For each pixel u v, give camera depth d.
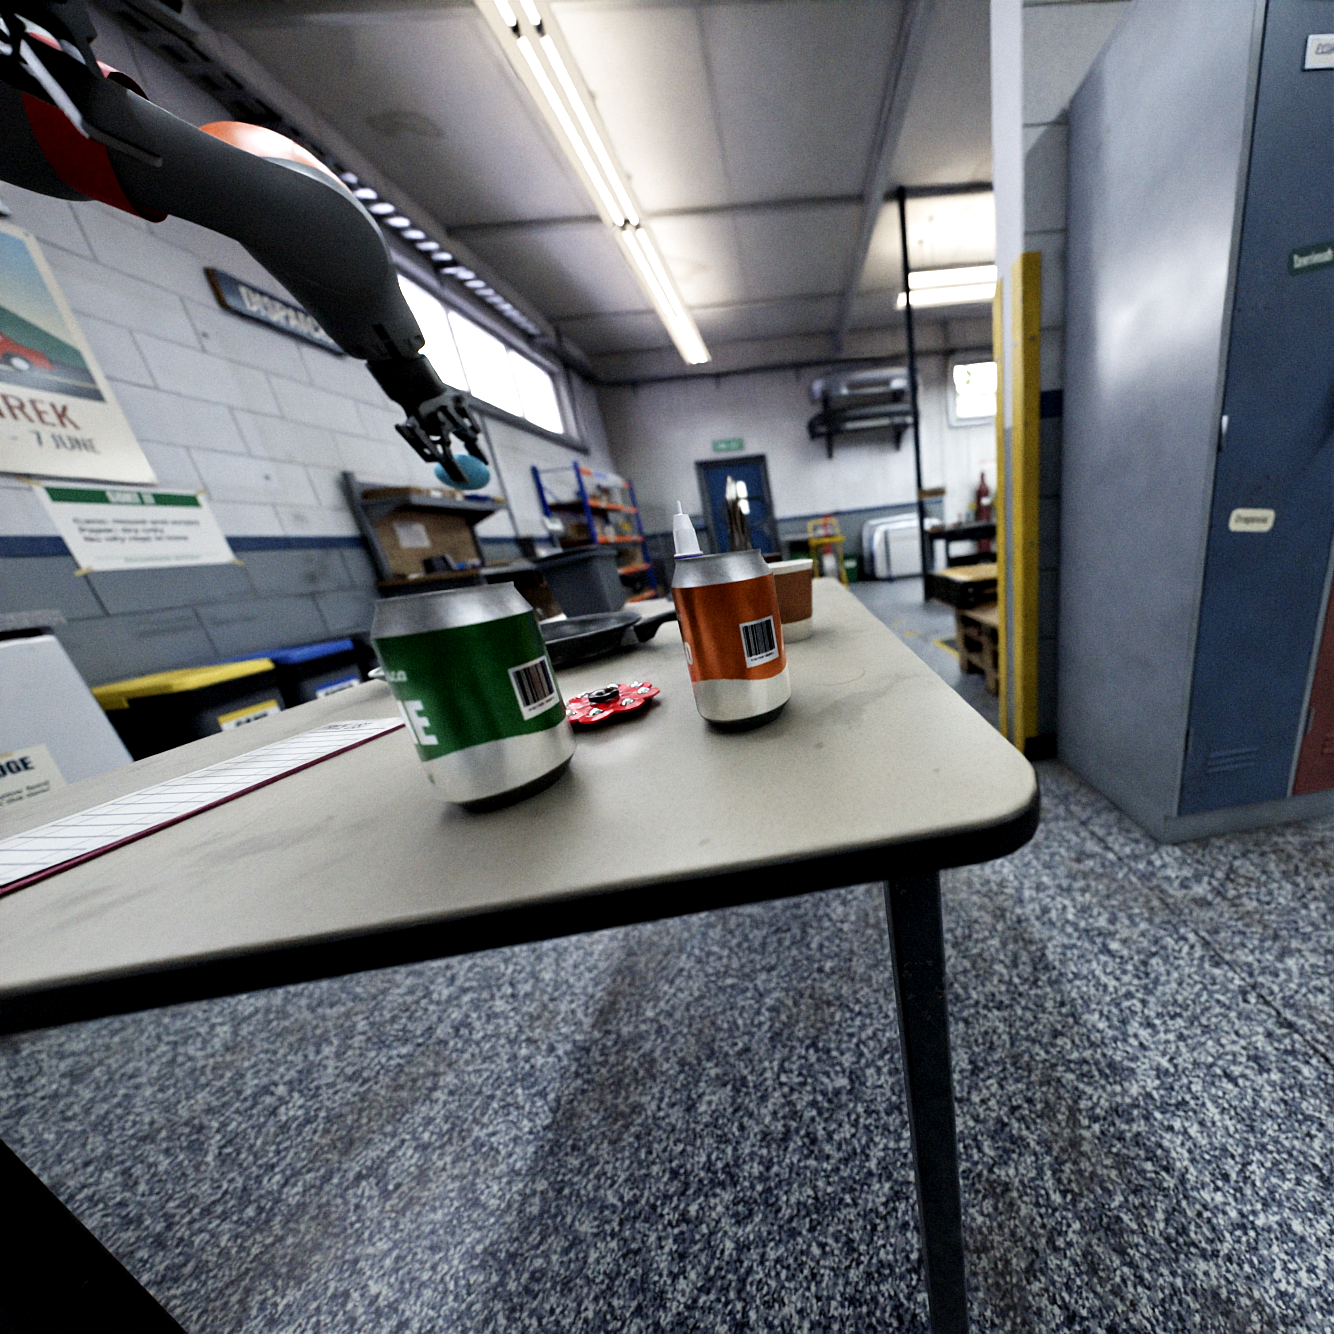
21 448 1.367
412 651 0.187
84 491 1.487
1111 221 0.930
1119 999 0.731
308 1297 0.526
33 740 1.005
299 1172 0.642
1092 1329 0.444
